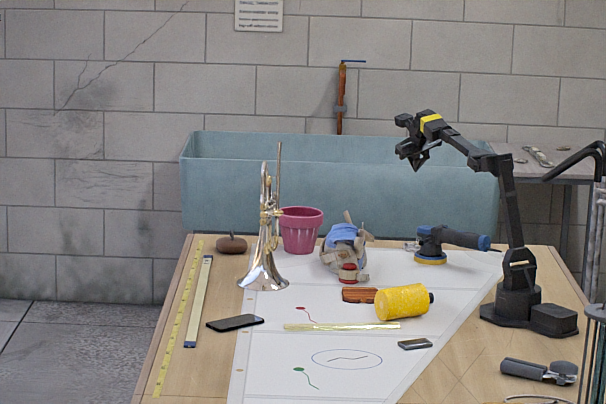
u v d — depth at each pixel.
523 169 5.156
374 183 5.137
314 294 3.634
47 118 5.749
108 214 5.853
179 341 3.235
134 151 5.780
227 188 5.153
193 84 5.703
